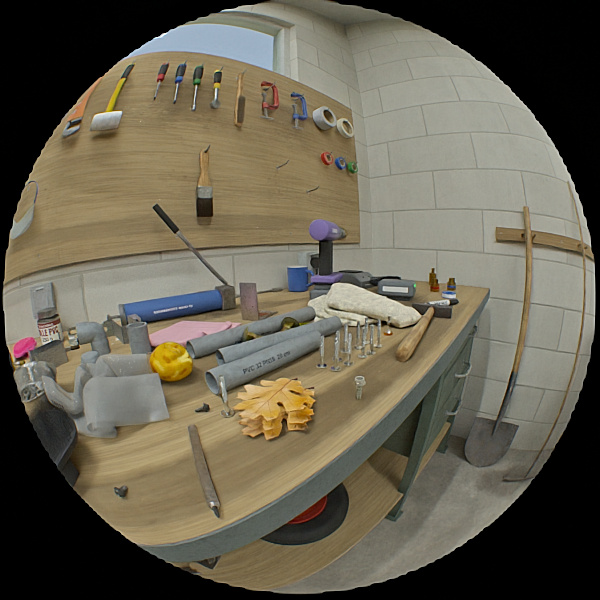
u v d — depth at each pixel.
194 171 0.715
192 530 0.105
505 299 0.975
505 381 0.989
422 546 0.517
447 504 0.732
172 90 0.580
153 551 0.067
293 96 0.896
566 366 0.677
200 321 0.618
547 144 0.525
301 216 1.051
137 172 0.589
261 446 0.207
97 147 0.472
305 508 0.170
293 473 0.174
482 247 1.030
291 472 0.175
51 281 0.462
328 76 1.086
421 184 1.198
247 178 0.853
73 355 0.363
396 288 0.765
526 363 0.896
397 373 0.329
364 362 0.373
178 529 0.102
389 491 0.743
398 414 0.268
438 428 0.772
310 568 0.417
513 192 0.840
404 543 0.578
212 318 0.644
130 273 0.645
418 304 0.605
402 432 0.745
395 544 0.588
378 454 0.966
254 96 0.800
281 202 0.971
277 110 0.886
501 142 0.798
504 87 0.549
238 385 0.311
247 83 0.764
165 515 0.112
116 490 0.111
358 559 0.544
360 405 0.265
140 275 0.668
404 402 0.275
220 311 0.714
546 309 0.800
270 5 0.642
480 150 0.906
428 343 0.423
